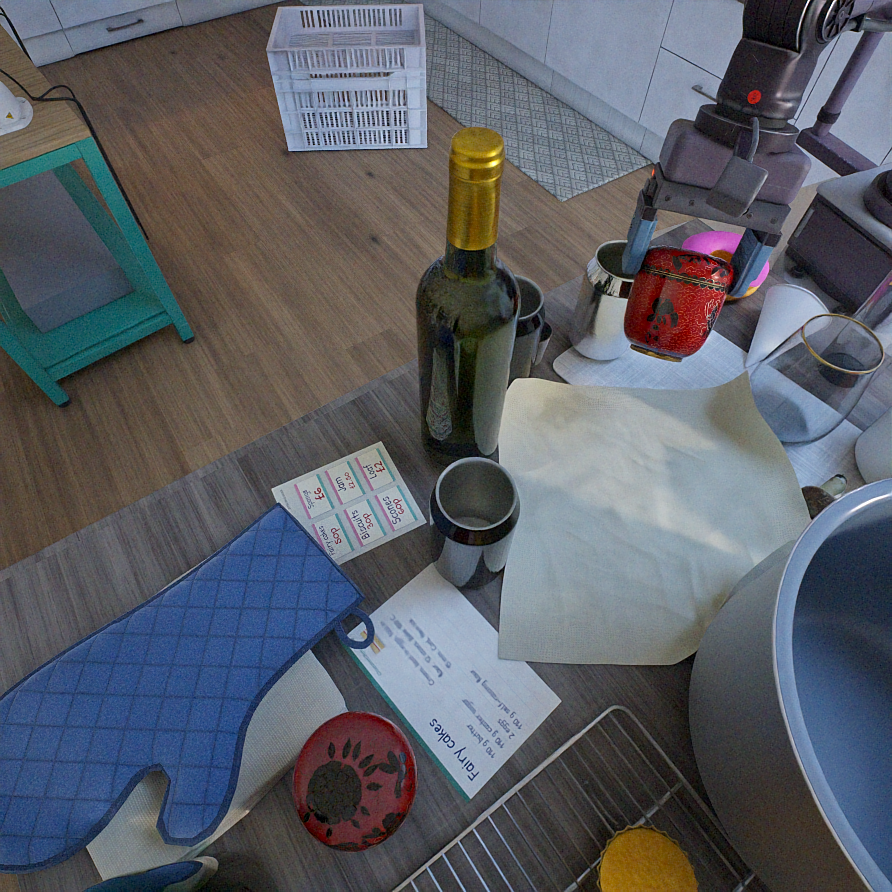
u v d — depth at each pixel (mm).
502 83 2741
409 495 524
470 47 2939
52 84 2748
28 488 1542
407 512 515
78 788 360
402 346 1827
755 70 357
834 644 451
